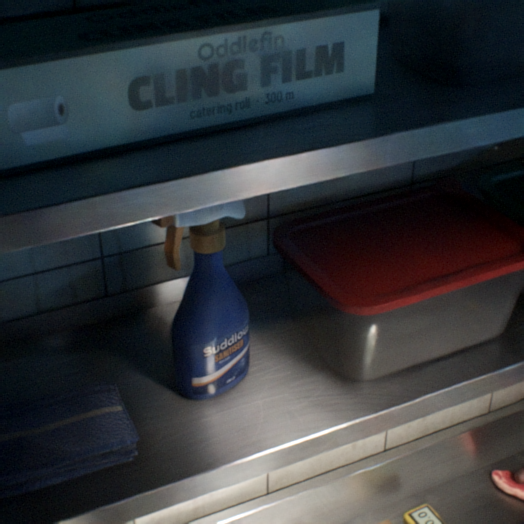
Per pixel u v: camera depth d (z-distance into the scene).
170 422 0.837
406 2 0.949
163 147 0.662
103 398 0.830
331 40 0.696
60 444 0.773
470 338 0.949
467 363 0.912
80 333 0.958
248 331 0.868
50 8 0.787
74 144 0.634
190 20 0.656
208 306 0.814
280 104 0.703
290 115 0.713
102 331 0.961
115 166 0.634
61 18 0.663
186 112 0.666
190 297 0.815
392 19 0.947
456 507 1.348
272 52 0.676
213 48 0.650
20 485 0.757
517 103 0.739
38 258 0.908
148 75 0.636
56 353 0.928
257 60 0.673
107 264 0.949
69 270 0.932
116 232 0.934
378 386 0.881
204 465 0.788
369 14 0.701
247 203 0.992
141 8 0.685
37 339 0.949
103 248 0.937
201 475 0.780
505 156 1.138
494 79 0.788
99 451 0.771
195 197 0.632
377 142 0.681
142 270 0.973
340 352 0.929
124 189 0.604
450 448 1.354
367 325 0.970
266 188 0.656
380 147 0.685
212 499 1.214
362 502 1.321
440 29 0.917
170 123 0.664
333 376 0.895
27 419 0.804
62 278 0.933
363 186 1.056
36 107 0.607
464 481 1.395
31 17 0.784
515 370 0.914
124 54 0.619
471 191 1.142
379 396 0.868
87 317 0.967
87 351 0.931
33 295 0.927
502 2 1.007
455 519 1.328
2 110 0.596
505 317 0.983
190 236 0.792
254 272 1.041
